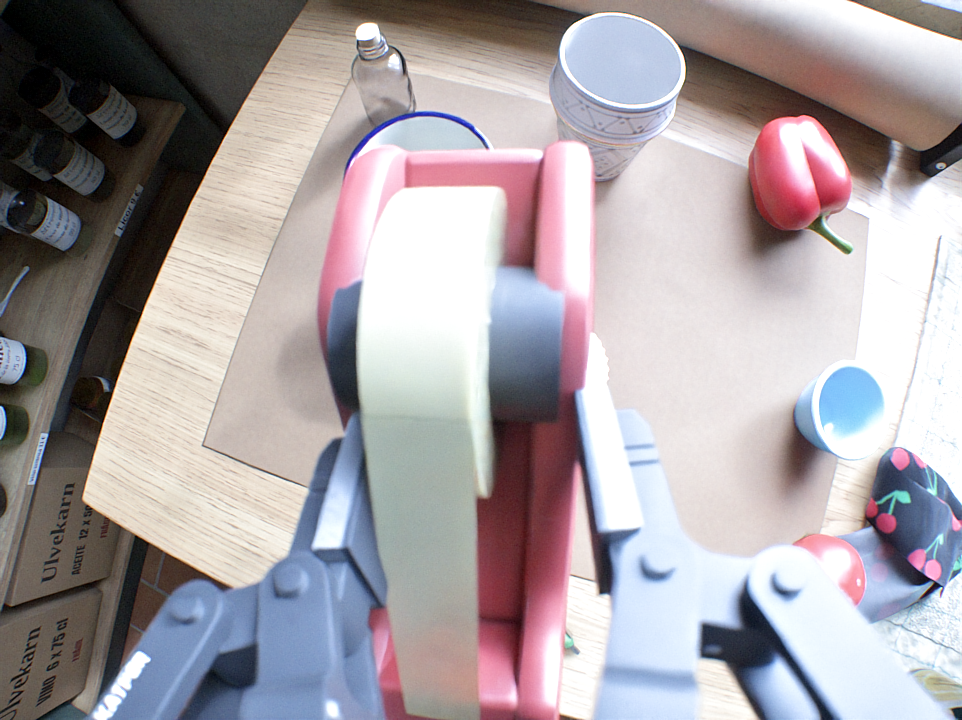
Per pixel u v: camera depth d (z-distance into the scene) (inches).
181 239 15.17
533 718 4.42
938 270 13.96
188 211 15.31
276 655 2.63
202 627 2.81
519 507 5.43
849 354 13.84
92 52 27.37
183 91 31.74
